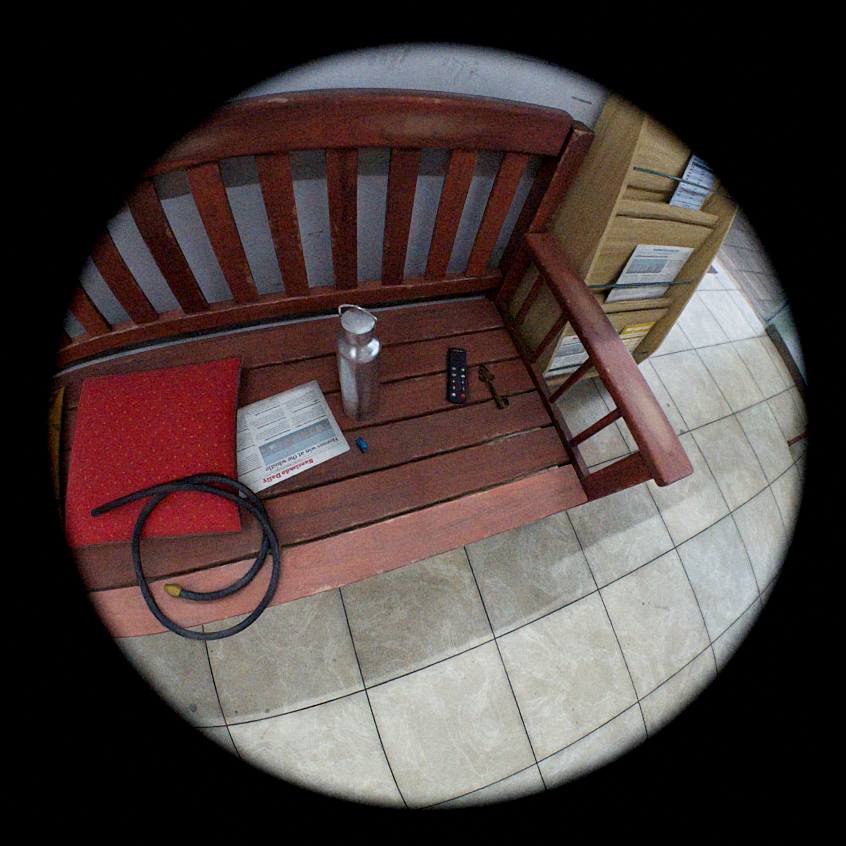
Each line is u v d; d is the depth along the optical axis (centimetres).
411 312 92.3
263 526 61.3
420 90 46.4
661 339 111.4
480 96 49.4
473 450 78.3
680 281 94.2
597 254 73.2
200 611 55.6
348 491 69.6
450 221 71.1
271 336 81.6
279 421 72.9
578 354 111.8
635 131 53.3
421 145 53.0
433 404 81.6
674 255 89.5
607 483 71.5
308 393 76.8
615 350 65.9
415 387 82.7
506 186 66.6
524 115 51.8
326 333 84.7
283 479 68.0
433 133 51.5
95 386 63.4
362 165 60.1
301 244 65.1
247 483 66.4
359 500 69.2
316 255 75.8
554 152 60.1
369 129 48.0
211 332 85.4
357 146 50.1
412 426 78.2
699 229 81.8
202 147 41.2
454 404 82.6
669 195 77.8
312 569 62.3
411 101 45.7
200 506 58.3
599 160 64.0
